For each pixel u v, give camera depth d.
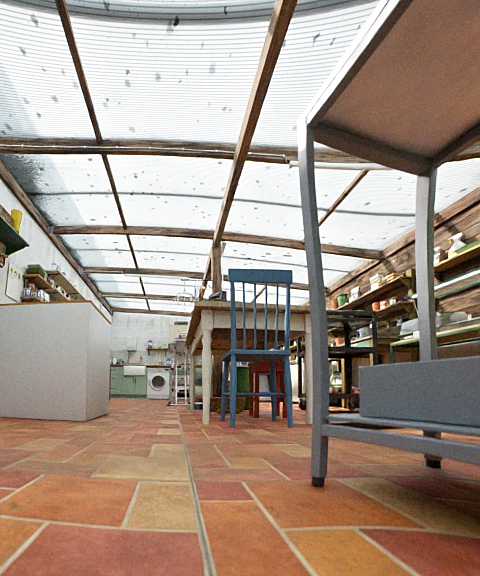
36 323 1.743
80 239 4.047
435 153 0.671
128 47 1.637
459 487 0.518
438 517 0.387
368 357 3.581
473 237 2.485
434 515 0.393
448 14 0.472
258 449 0.926
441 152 0.667
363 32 0.472
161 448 0.946
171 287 5.873
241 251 4.044
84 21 1.575
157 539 0.339
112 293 6.450
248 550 0.309
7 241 2.663
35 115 2.067
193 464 0.734
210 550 0.313
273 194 2.720
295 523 0.373
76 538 0.331
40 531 0.343
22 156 2.454
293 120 1.943
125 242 4.089
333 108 0.556
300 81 1.731
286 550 0.305
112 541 0.329
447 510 0.413
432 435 0.642
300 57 1.636
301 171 0.574
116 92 1.856
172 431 1.371
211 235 3.568
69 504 0.439
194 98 1.850
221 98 1.837
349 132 0.604
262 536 0.341
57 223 3.609
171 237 3.854
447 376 0.370
